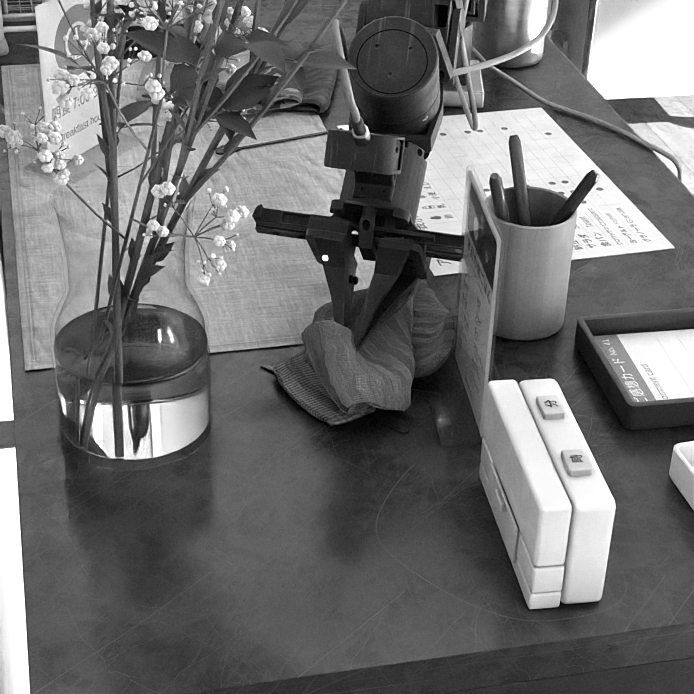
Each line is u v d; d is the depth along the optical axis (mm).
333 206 1054
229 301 1149
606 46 3756
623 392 1021
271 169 1348
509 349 1105
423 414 1031
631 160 1387
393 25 1024
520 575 879
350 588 878
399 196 1056
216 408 1030
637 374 1065
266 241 1233
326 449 993
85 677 812
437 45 1061
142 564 891
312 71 1517
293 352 1093
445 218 1277
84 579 879
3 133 823
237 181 1325
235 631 845
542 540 838
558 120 1460
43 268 1185
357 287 1173
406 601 870
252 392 1048
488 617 860
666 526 935
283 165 1355
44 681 809
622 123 1458
